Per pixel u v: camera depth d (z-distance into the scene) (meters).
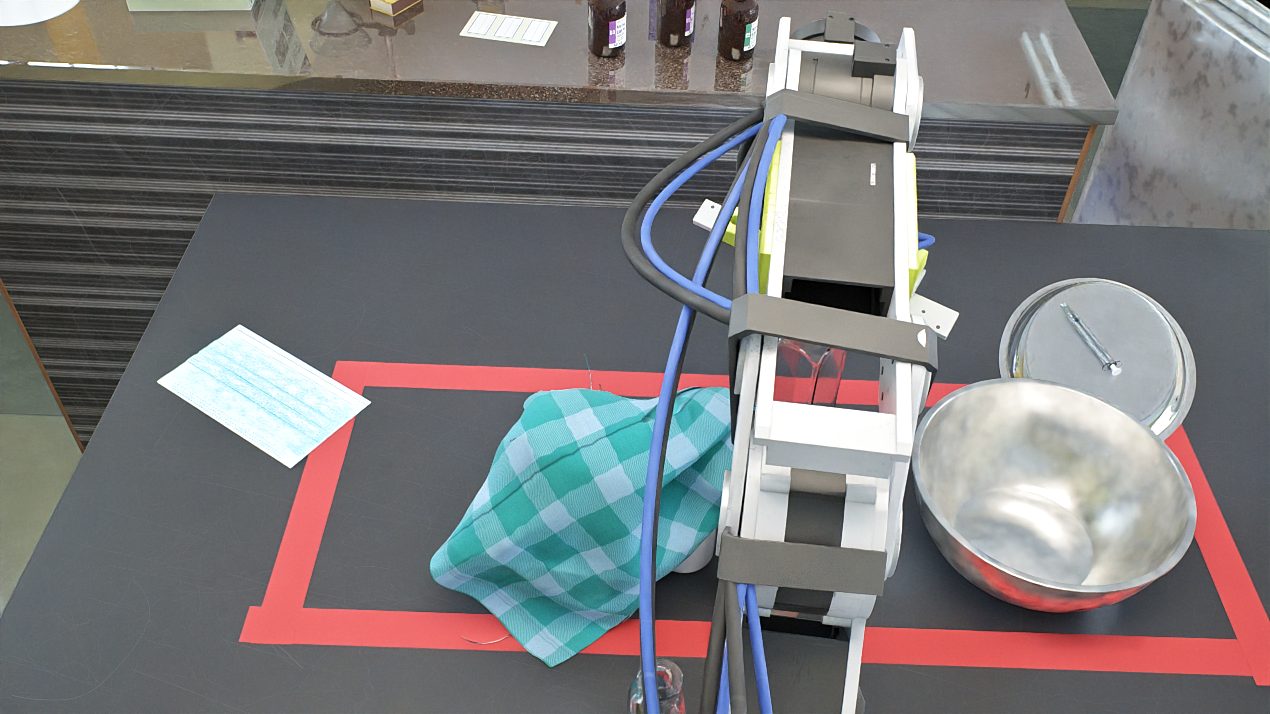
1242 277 1.171
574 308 1.109
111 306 1.467
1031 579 0.787
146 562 0.881
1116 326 1.090
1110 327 1.089
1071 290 1.128
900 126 0.573
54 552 0.885
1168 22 1.470
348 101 1.238
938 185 1.286
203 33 1.261
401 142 1.273
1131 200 1.603
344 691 0.806
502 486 0.767
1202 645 0.851
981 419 0.945
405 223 1.200
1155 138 1.532
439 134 1.263
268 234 1.181
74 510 0.915
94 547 0.890
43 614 0.845
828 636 0.559
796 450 0.457
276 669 0.817
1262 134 1.361
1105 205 1.661
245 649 0.828
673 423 0.755
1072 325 1.089
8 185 1.336
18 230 1.383
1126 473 0.913
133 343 1.513
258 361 1.043
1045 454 0.952
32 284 1.445
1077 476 0.941
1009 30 1.315
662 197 0.627
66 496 0.925
